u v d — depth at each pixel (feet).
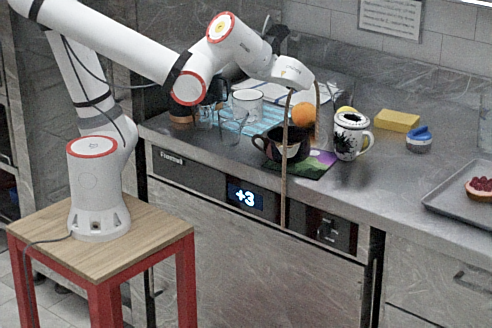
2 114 11.122
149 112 8.080
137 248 6.256
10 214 10.741
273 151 7.065
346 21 8.860
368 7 8.593
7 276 10.815
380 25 8.575
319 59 9.178
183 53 5.914
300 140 7.358
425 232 6.141
